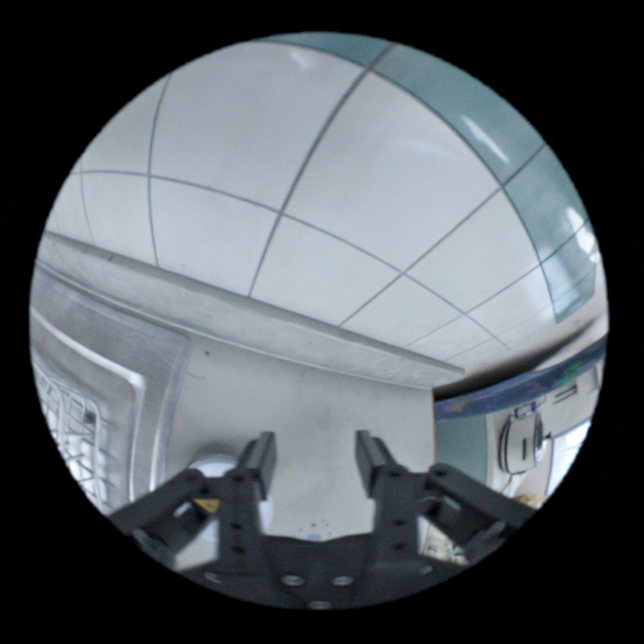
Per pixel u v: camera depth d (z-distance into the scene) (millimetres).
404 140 78
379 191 109
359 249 153
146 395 193
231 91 55
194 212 125
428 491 54
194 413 217
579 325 187
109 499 88
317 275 180
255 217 131
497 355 298
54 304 135
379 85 52
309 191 114
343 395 328
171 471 167
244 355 285
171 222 130
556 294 142
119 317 207
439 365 322
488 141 59
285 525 190
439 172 89
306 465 249
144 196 105
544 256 110
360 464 90
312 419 286
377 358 289
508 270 139
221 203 120
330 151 90
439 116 60
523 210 87
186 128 69
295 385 300
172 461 174
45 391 76
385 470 66
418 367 314
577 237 70
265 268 176
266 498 70
